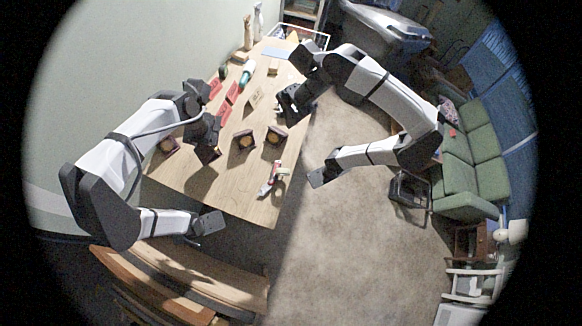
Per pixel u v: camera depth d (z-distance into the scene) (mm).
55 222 219
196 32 575
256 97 735
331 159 511
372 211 1487
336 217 1438
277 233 1338
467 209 1034
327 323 1034
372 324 1022
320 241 1337
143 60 409
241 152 647
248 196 577
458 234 1267
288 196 1483
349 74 272
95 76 277
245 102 759
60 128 221
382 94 263
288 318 1043
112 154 158
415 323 988
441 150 1476
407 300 1112
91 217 126
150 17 351
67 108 227
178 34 494
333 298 1133
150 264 485
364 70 251
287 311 1069
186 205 1012
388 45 1160
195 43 602
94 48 239
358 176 1634
